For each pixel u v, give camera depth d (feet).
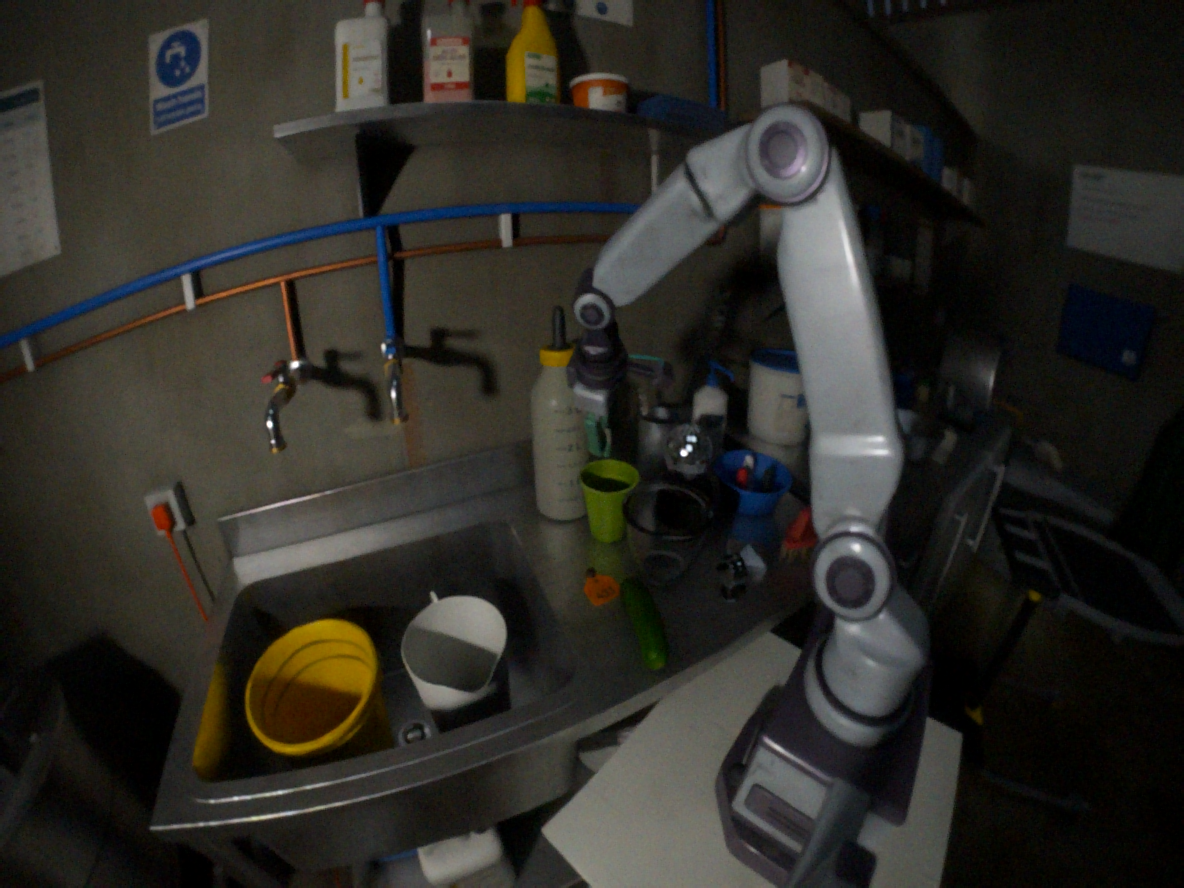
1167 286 2.510
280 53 1.605
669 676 1.777
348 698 2.415
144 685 2.234
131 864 1.103
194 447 2.098
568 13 2.232
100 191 1.293
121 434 1.786
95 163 1.217
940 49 5.126
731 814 1.298
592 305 1.399
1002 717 3.314
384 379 2.599
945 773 1.280
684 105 2.229
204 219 1.735
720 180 0.978
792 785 1.029
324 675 2.308
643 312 3.287
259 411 2.266
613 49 2.448
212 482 2.221
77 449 1.609
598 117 2.001
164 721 2.397
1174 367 2.590
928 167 3.655
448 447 2.954
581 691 1.729
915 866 0.997
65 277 1.304
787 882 0.725
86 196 1.246
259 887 1.257
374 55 1.596
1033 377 5.257
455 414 2.899
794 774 1.016
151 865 1.245
